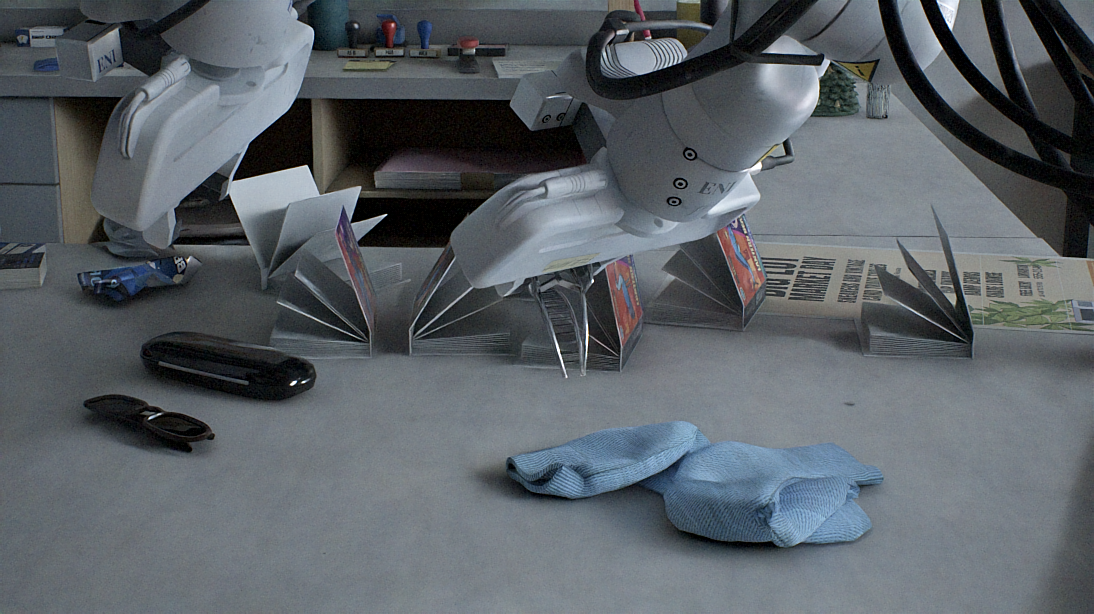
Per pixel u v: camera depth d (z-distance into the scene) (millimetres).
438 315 1372
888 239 1770
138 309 1511
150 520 1044
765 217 1873
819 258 1689
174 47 997
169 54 1036
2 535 1022
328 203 1584
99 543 1010
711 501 1001
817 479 1030
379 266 1594
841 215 1883
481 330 1390
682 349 1391
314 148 3050
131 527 1034
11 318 1483
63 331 1444
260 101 1085
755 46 845
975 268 1649
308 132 3501
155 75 966
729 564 980
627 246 1041
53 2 3474
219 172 1118
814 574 967
